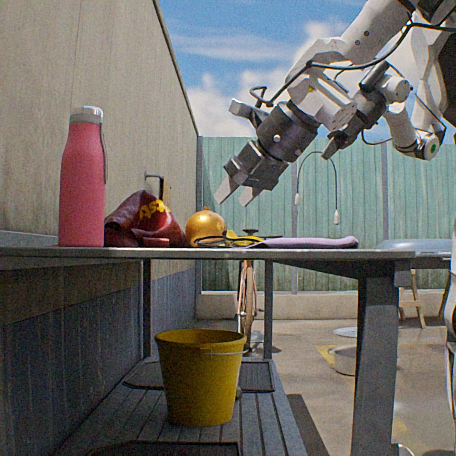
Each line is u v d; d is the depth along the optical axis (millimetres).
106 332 1741
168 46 3190
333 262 843
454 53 947
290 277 5675
